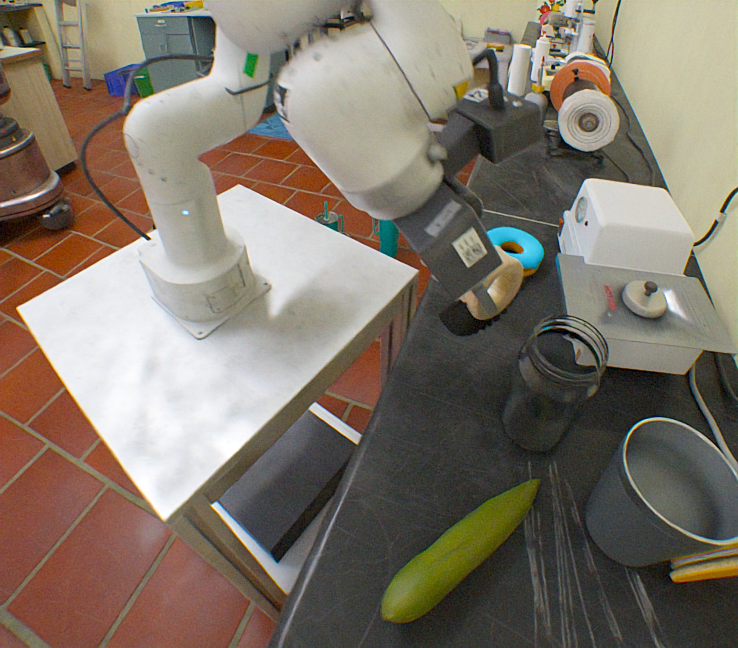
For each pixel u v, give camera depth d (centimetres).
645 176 85.6
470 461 37.7
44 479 101.5
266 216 72.1
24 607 81.6
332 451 90.3
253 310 54.2
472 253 28.3
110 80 374.1
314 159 26.4
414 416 41.9
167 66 332.0
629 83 131.1
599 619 27.2
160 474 35.8
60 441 110.3
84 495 98.8
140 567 86.7
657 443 29.9
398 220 29.4
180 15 298.5
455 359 48.0
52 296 54.5
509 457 37.9
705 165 65.2
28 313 51.6
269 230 68.8
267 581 56.9
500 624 27.0
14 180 174.0
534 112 28.8
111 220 206.7
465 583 29.1
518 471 36.6
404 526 32.8
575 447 38.3
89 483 101.3
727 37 63.5
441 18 22.5
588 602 27.9
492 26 270.7
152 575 85.6
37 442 109.6
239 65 44.8
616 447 38.0
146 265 49.9
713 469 26.7
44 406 119.3
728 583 28.9
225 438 39.4
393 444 39.3
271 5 22.9
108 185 236.9
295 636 26.4
